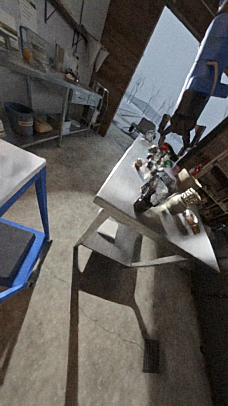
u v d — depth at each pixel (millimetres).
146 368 643
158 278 1175
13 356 427
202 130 232
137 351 682
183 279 1366
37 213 909
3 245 461
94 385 493
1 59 465
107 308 768
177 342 849
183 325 977
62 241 898
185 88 205
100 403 461
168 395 601
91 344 597
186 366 761
